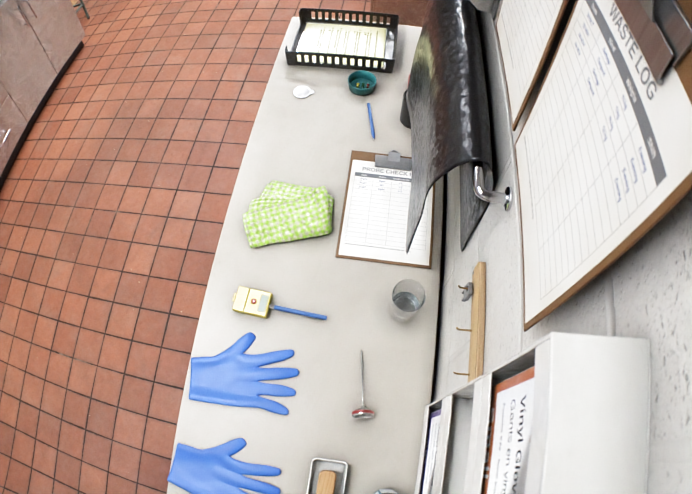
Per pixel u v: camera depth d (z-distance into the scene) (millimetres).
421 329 993
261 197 1115
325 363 964
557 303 336
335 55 1290
